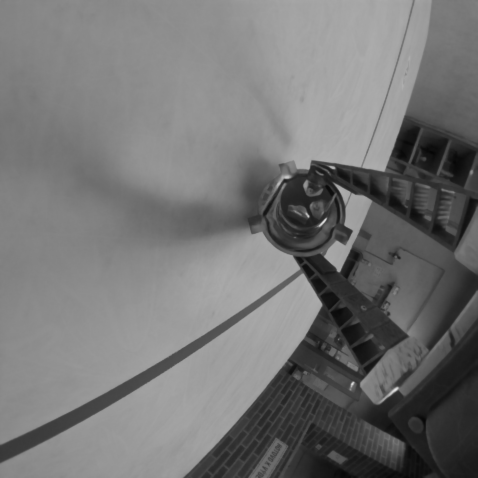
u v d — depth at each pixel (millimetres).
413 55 455
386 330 91
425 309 3583
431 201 3437
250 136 98
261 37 76
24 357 53
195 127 73
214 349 173
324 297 119
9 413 52
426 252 3540
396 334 90
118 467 132
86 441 90
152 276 87
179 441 225
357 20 132
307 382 4852
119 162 58
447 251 3353
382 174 87
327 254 426
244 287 165
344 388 3933
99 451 103
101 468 112
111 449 113
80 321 67
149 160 65
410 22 296
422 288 3602
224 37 65
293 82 105
